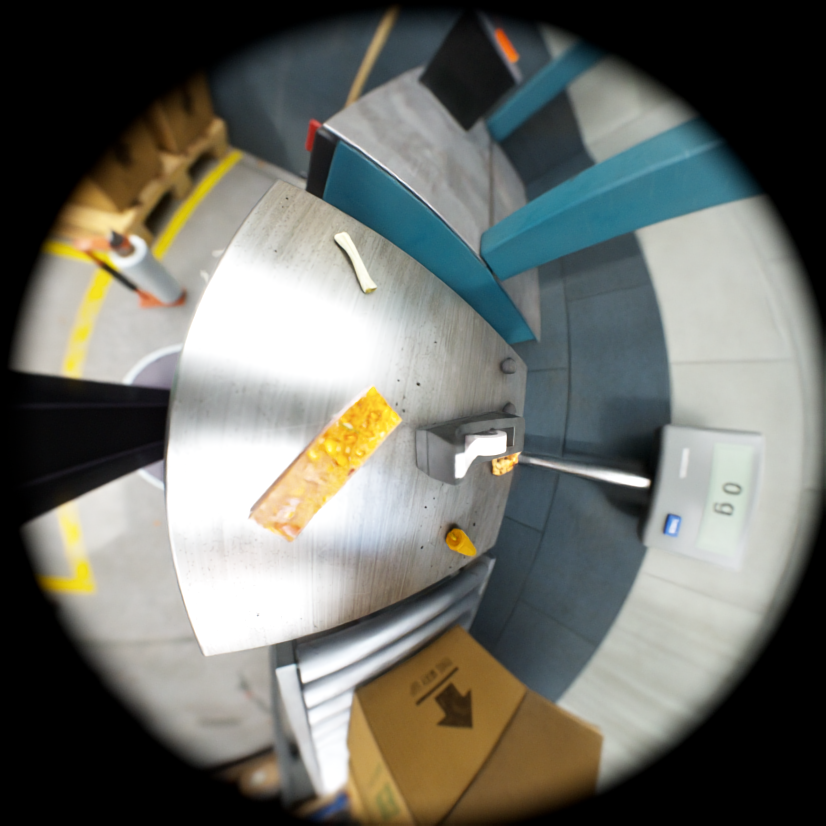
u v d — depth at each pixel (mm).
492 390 279
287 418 113
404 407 176
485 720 111
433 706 134
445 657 223
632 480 211
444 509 228
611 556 236
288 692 92
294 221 92
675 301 185
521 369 357
